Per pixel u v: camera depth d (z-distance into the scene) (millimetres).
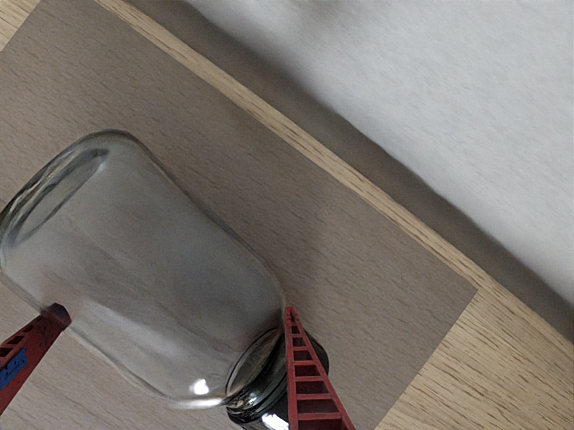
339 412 116
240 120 230
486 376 237
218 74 230
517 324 238
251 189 231
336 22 149
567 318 288
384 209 234
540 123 119
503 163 158
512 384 238
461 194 221
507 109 125
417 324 235
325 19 152
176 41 229
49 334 165
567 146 119
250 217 231
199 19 252
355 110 218
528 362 238
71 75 226
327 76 202
